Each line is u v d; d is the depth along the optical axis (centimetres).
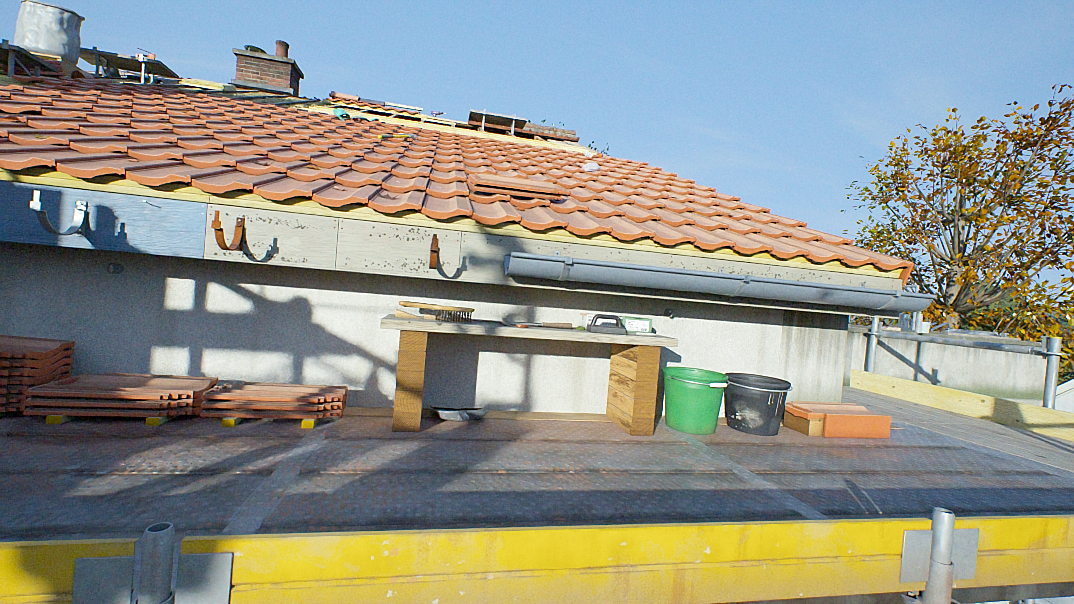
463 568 77.8
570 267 177.5
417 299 208.7
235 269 192.8
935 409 316.4
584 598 82.6
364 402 205.5
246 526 101.1
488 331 177.3
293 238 171.2
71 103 276.8
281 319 197.2
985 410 295.6
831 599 97.6
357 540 74.1
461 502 120.6
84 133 212.3
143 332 186.7
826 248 228.2
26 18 463.3
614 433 194.7
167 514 103.4
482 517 113.6
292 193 167.5
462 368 214.0
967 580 101.2
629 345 200.9
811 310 219.5
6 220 153.0
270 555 71.5
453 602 77.7
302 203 172.0
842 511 135.4
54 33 469.9
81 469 121.8
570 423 204.3
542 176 307.2
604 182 337.6
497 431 183.8
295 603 72.5
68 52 477.6
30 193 154.1
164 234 162.5
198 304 190.5
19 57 377.9
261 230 168.9
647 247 202.4
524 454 160.3
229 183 168.2
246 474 126.7
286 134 302.6
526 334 180.4
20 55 374.5
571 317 224.2
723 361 242.4
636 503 128.8
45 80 350.9
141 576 66.6
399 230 178.9
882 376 363.7
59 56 474.0
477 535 78.1
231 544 70.3
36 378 158.8
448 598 77.5
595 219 211.1
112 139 205.0
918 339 346.7
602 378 228.6
